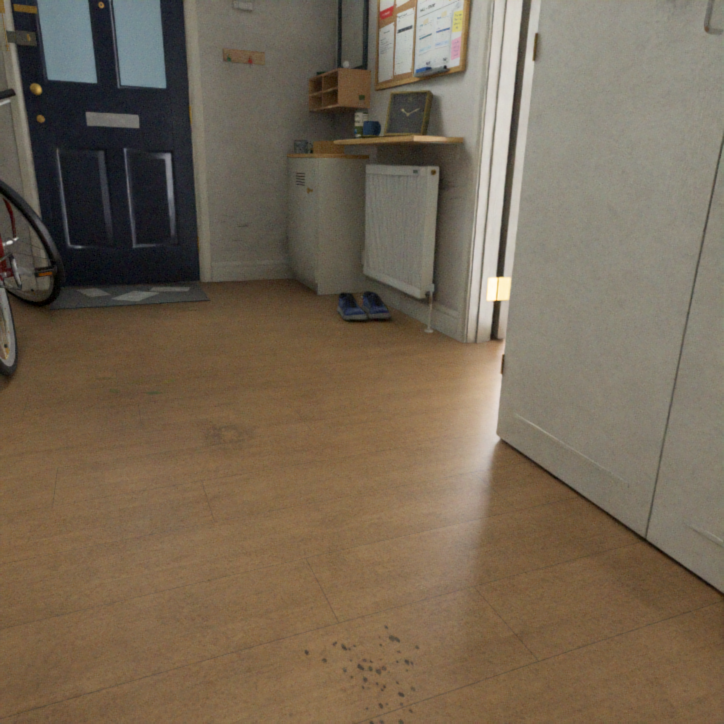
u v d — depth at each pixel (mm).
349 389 2138
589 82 1325
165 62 3512
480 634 1040
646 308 1239
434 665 974
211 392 2081
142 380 2175
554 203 1459
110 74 3420
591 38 1310
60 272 2937
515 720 884
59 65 3337
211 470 1561
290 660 977
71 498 1421
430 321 2883
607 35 1269
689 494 1187
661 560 1251
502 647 1014
